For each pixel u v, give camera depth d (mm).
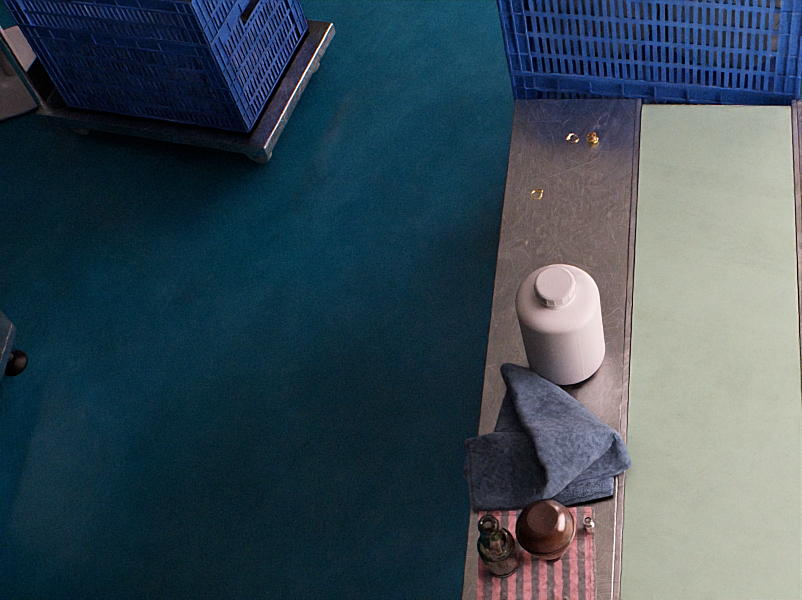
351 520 2780
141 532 2781
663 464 1962
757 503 1928
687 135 2255
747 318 2077
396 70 3380
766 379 2024
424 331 2995
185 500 2814
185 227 3163
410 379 2937
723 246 2143
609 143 2254
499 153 3233
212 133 3109
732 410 2001
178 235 3152
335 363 2963
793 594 1862
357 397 2919
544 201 2199
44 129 3345
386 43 3429
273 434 2883
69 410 2930
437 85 3349
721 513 1923
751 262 2127
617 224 2172
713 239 2150
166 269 3105
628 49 2365
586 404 2015
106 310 3056
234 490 2821
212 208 3187
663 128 2264
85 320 3046
